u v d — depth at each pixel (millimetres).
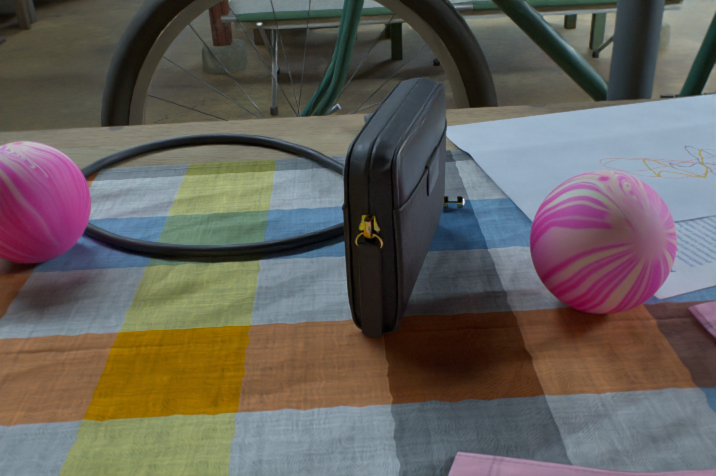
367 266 365
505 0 1186
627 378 349
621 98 1001
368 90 3505
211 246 464
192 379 363
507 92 3391
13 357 383
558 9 3122
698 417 325
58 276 454
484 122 658
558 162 570
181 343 387
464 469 301
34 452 323
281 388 354
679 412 328
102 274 454
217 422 335
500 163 571
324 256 462
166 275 450
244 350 381
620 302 367
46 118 3347
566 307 402
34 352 386
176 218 517
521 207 506
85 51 4393
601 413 330
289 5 3077
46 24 5101
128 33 1191
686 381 346
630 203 356
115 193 557
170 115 3310
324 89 1307
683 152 577
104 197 551
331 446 319
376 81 3625
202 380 362
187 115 3300
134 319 410
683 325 383
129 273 454
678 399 335
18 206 427
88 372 371
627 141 599
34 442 329
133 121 1262
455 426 326
